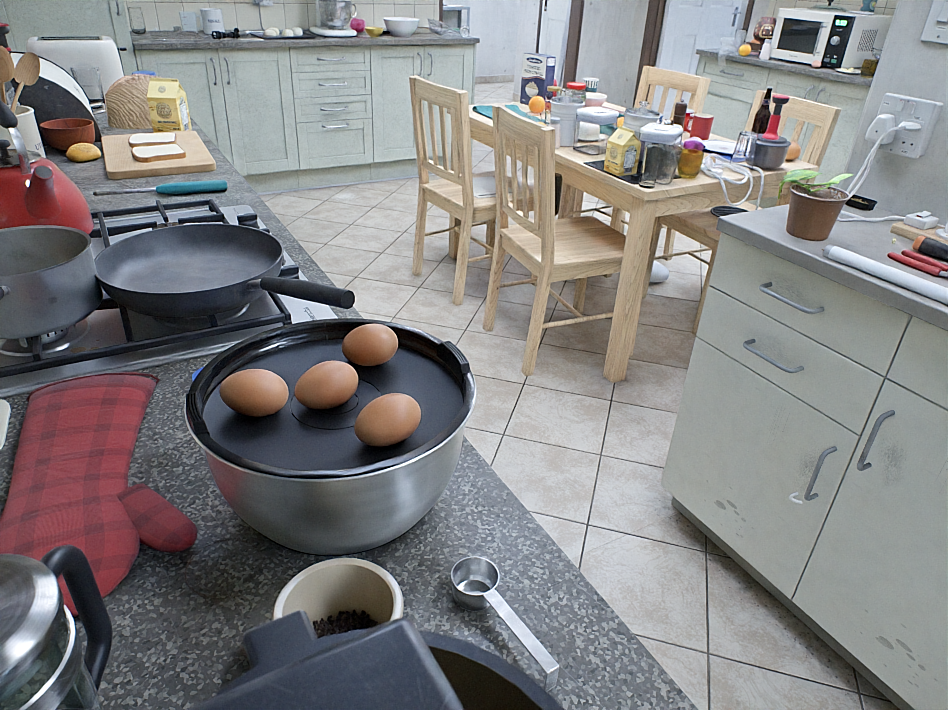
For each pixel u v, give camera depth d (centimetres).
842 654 158.1
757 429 157.1
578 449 221.2
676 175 232.2
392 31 424.6
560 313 304.6
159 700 50.2
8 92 155.5
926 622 130.8
